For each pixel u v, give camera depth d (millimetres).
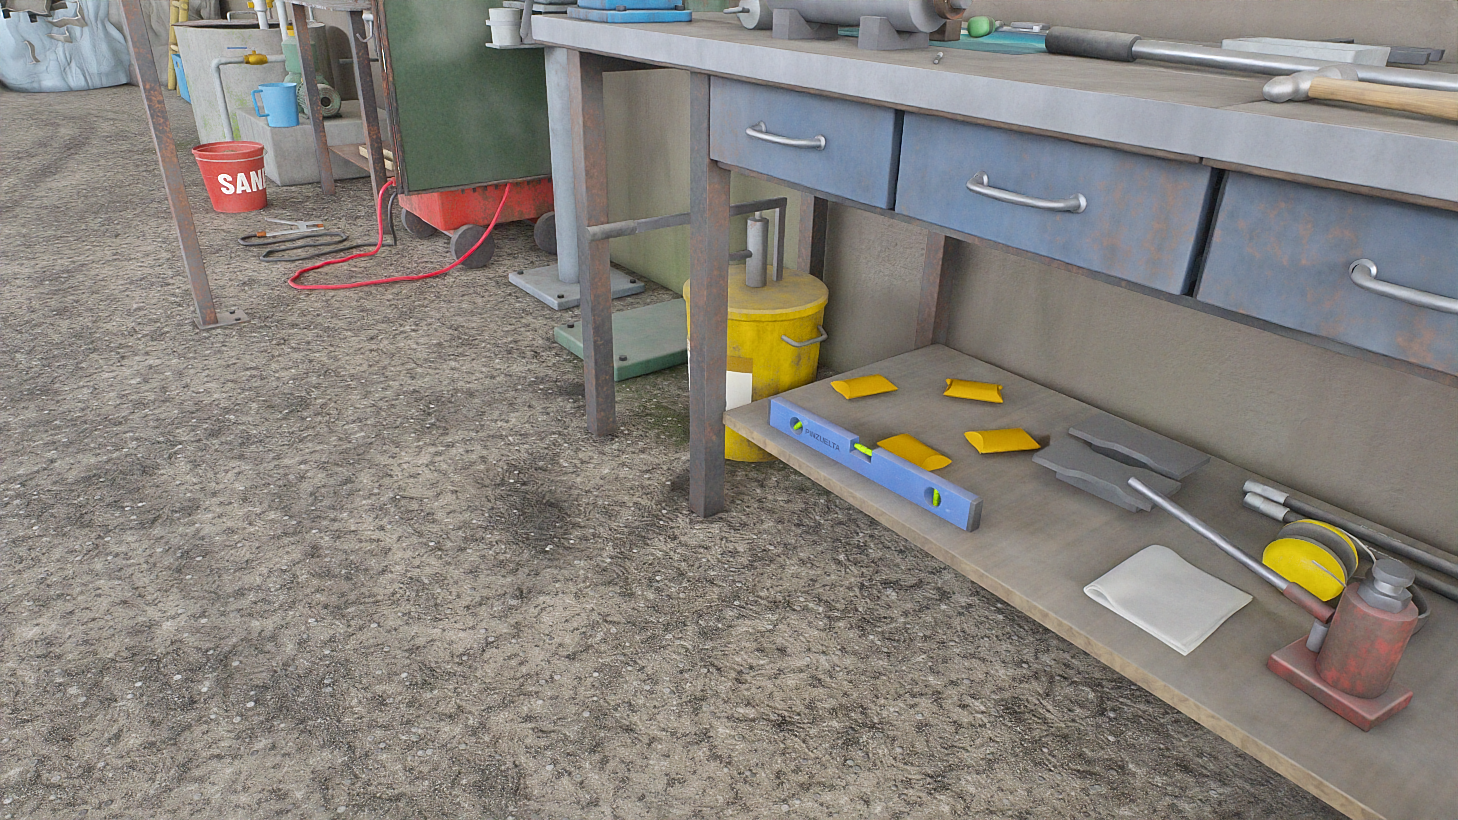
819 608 1540
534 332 2623
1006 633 1494
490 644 1440
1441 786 952
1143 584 1235
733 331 1840
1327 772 965
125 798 1166
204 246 3288
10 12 6153
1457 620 1198
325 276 3022
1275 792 1218
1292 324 827
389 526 1727
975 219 1078
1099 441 1542
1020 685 1387
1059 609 1199
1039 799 1198
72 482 1840
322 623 1476
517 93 2921
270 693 1335
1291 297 822
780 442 1593
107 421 2077
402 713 1306
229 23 4801
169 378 2289
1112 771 1243
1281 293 828
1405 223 739
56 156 4585
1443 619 1199
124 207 3742
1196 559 1307
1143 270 928
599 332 1959
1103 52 1142
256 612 1496
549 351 2501
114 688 1337
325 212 3746
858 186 1216
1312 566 1187
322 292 2882
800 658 1429
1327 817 1184
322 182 3993
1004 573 1266
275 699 1325
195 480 1858
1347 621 1019
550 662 1407
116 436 2015
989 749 1272
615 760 1239
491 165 2955
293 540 1679
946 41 1337
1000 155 1028
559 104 2686
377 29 2626
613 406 2056
